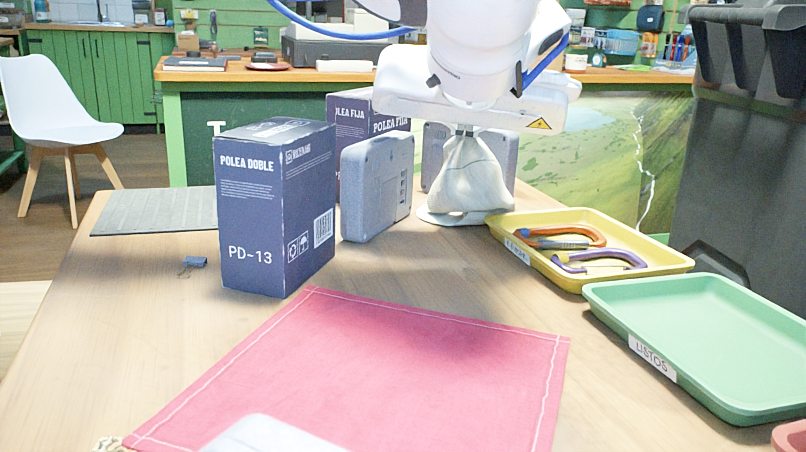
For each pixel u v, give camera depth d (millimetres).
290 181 504
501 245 667
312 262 568
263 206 503
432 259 622
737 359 458
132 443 346
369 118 725
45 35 4908
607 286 527
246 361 430
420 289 555
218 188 511
